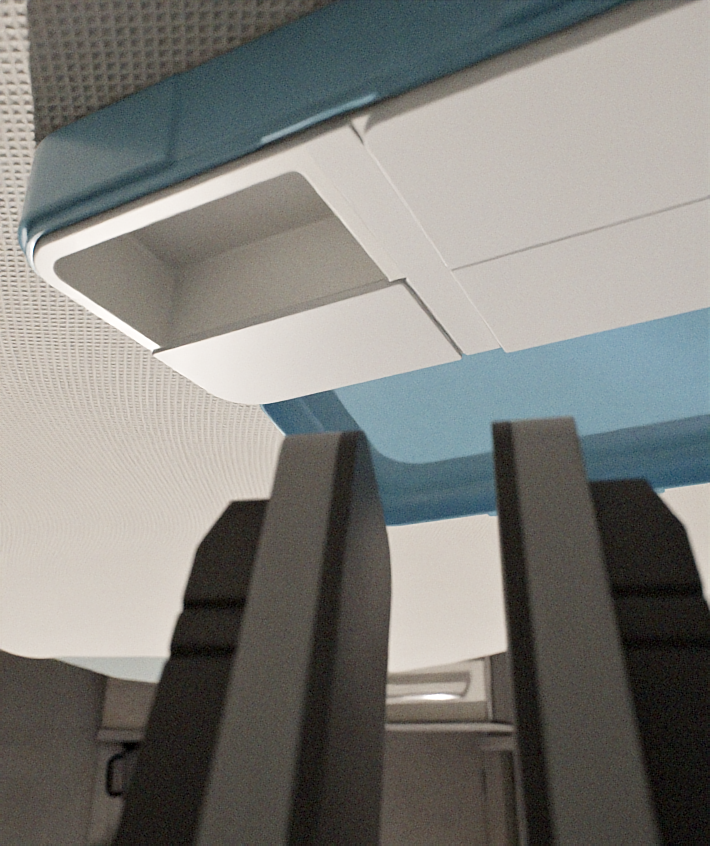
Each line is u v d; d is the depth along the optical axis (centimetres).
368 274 9.2
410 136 6.8
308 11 7.4
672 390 12.3
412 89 6.6
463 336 10.1
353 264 9.4
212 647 5.6
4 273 11.5
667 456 13.5
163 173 7.6
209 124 7.5
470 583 31.7
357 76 6.8
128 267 10.0
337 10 7.2
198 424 16.8
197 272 10.6
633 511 5.9
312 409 13.9
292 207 9.6
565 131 6.7
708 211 7.6
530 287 8.9
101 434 17.3
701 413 12.6
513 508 5.6
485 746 248.9
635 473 13.8
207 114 7.6
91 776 319.6
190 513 22.9
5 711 320.7
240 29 7.6
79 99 8.4
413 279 8.9
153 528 24.5
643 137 6.8
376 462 14.9
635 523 5.8
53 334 13.2
